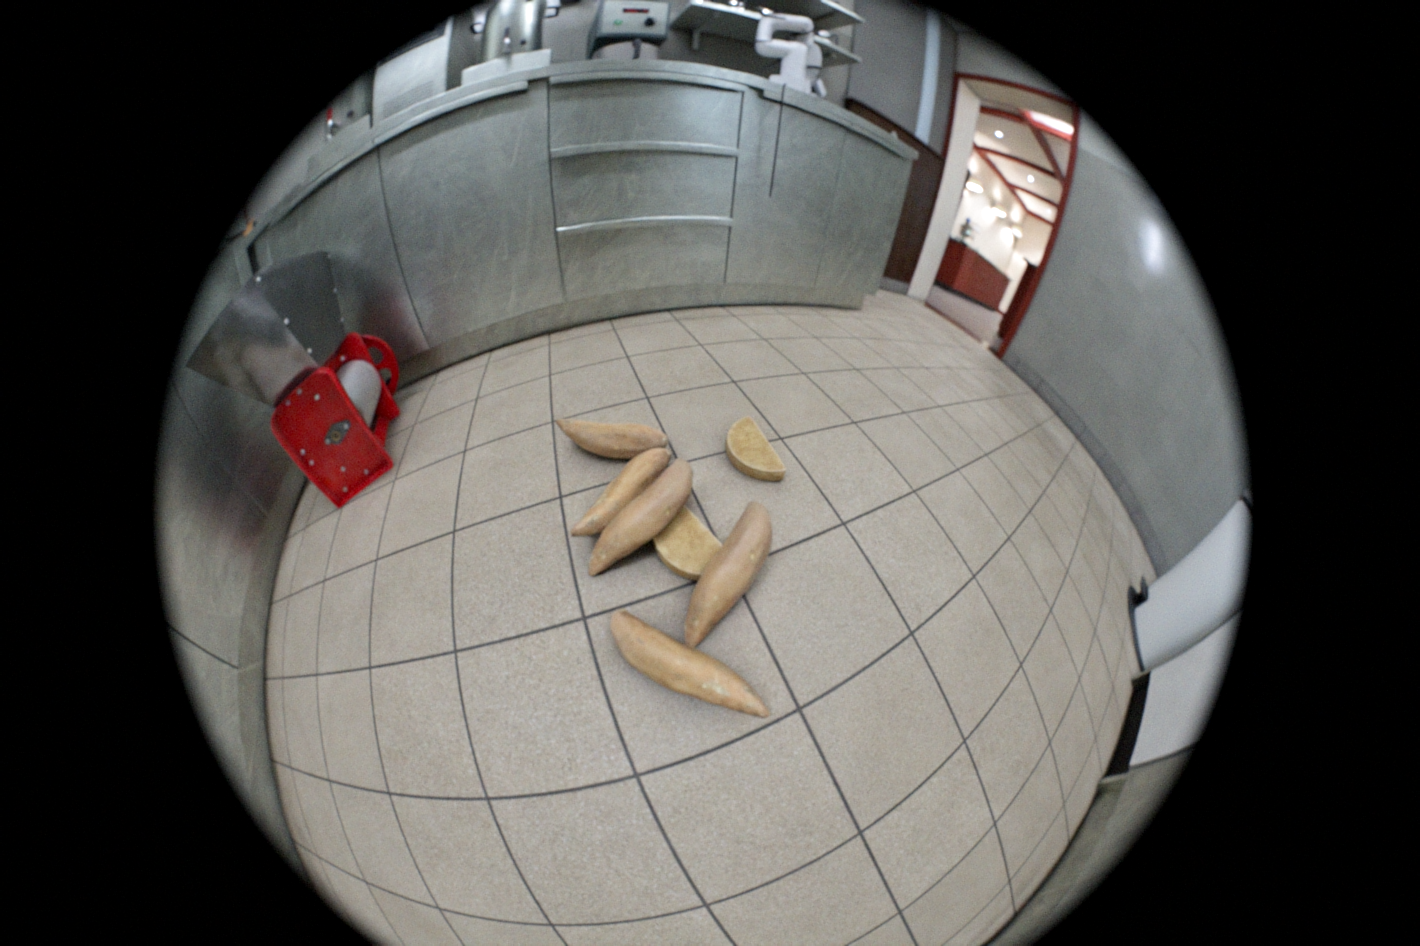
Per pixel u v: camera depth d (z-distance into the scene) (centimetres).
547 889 13.6
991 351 134.0
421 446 51.7
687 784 25.0
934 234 127.9
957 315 181.6
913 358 90.5
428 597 33.8
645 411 58.8
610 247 64.7
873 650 34.5
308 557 31.6
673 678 28.0
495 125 22.4
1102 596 35.6
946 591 39.3
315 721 14.7
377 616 30.1
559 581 38.0
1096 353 59.4
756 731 28.9
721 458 52.3
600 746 26.8
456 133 18.6
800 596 38.9
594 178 46.5
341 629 26.6
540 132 29.7
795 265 86.7
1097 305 45.3
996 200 193.4
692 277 81.0
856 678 32.4
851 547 43.5
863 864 16.9
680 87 28.4
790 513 46.5
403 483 45.5
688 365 70.0
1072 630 32.2
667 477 38.2
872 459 55.2
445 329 60.1
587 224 55.4
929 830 18.0
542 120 26.9
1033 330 95.0
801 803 23.4
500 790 21.1
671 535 40.2
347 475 40.0
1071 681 25.7
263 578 20.8
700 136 43.2
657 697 30.8
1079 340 67.4
